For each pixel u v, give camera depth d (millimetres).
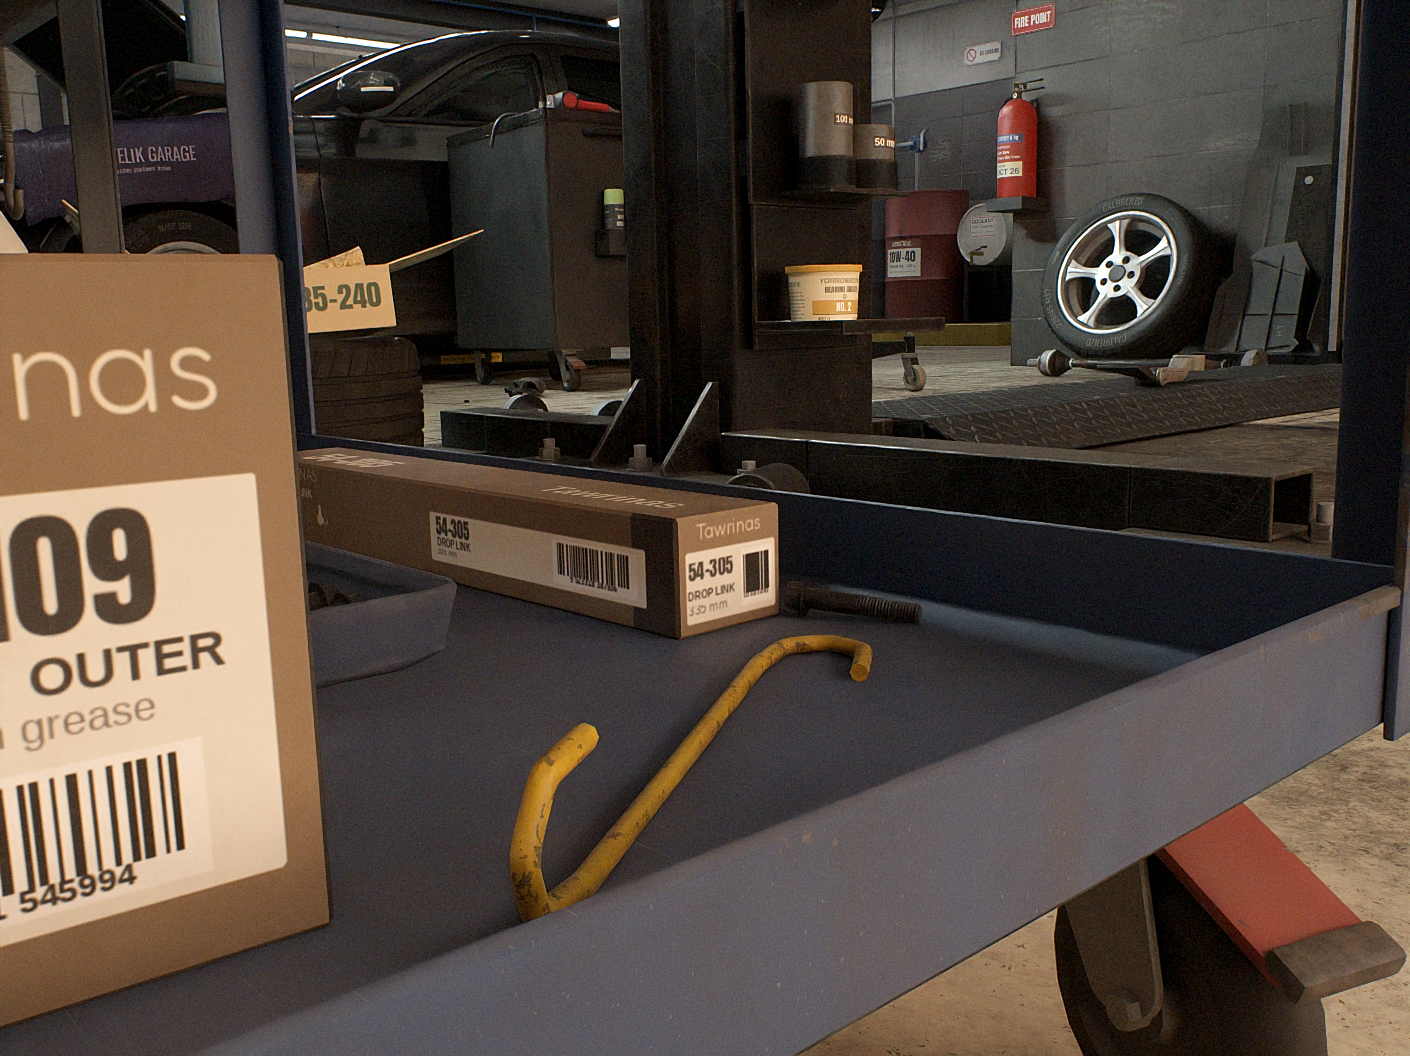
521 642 475
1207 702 289
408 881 275
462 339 4835
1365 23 366
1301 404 2909
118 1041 216
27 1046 215
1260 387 2943
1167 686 270
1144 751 272
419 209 4796
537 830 234
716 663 440
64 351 213
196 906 238
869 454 1659
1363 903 545
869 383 2076
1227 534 1316
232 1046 141
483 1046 165
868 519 526
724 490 589
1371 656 351
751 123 1805
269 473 237
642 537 478
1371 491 381
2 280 206
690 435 1879
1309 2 4340
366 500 629
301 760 247
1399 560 351
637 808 297
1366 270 374
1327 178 4341
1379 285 372
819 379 1997
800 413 1977
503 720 383
